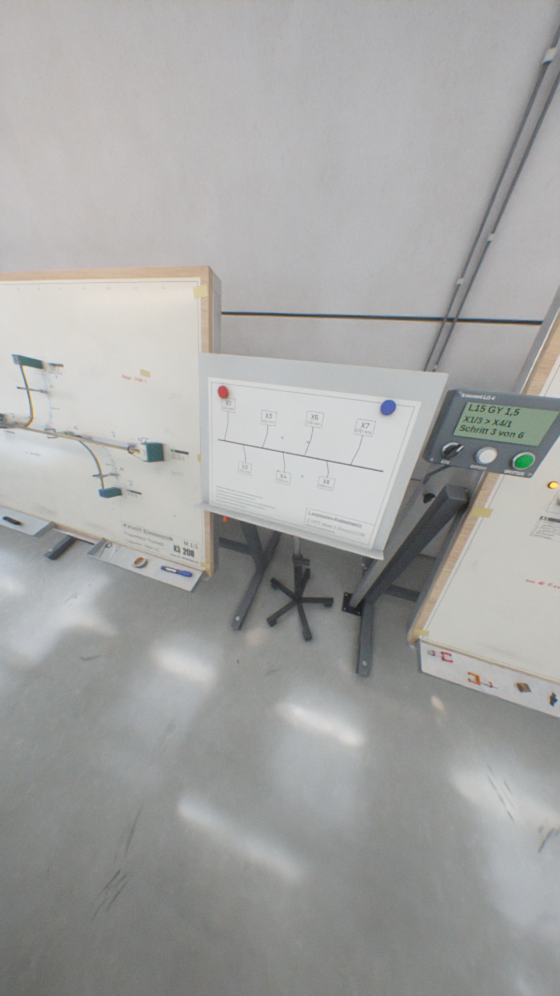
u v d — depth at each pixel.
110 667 1.134
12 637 1.230
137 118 0.552
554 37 0.361
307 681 1.087
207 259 0.716
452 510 0.603
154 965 0.636
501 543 0.559
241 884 0.724
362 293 0.668
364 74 0.434
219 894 0.713
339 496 0.448
